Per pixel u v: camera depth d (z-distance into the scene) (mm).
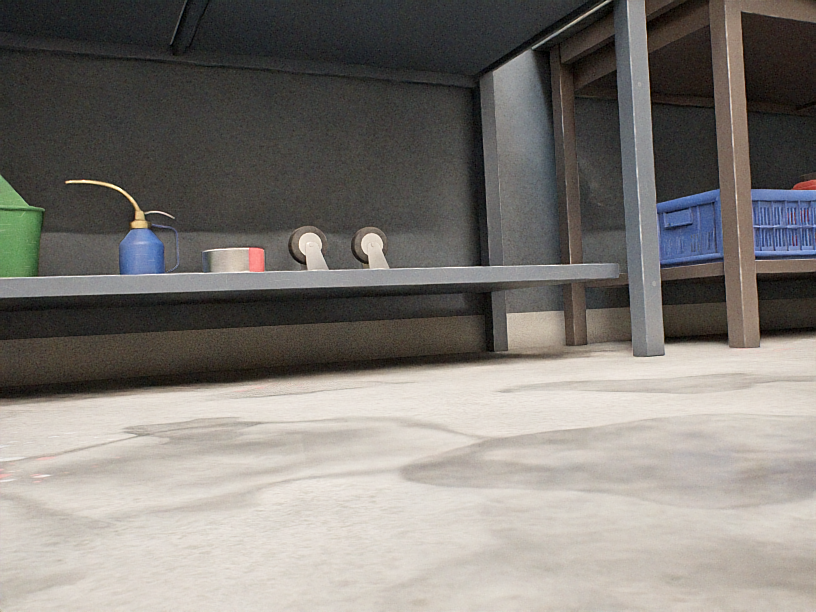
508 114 2184
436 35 1736
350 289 1444
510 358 1704
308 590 285
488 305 2069
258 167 1886
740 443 536
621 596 263
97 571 322
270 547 343
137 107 1776
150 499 455
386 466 517
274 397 1067
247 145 1877
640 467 471
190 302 1677
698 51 1941
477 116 2080
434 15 1621
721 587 267
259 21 1604
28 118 1682
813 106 2523
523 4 1588
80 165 1722
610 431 615
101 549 355
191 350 1806
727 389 873
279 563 320
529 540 333
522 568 296
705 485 416
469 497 417
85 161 1726
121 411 985
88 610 277
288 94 1924
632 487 419
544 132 2232
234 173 1862
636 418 682
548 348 2078
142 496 465
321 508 411
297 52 1798
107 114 1749
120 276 1184
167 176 1798
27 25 1562
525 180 2200
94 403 1122
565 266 1520
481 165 2072
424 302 2056
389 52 1830
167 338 1785
